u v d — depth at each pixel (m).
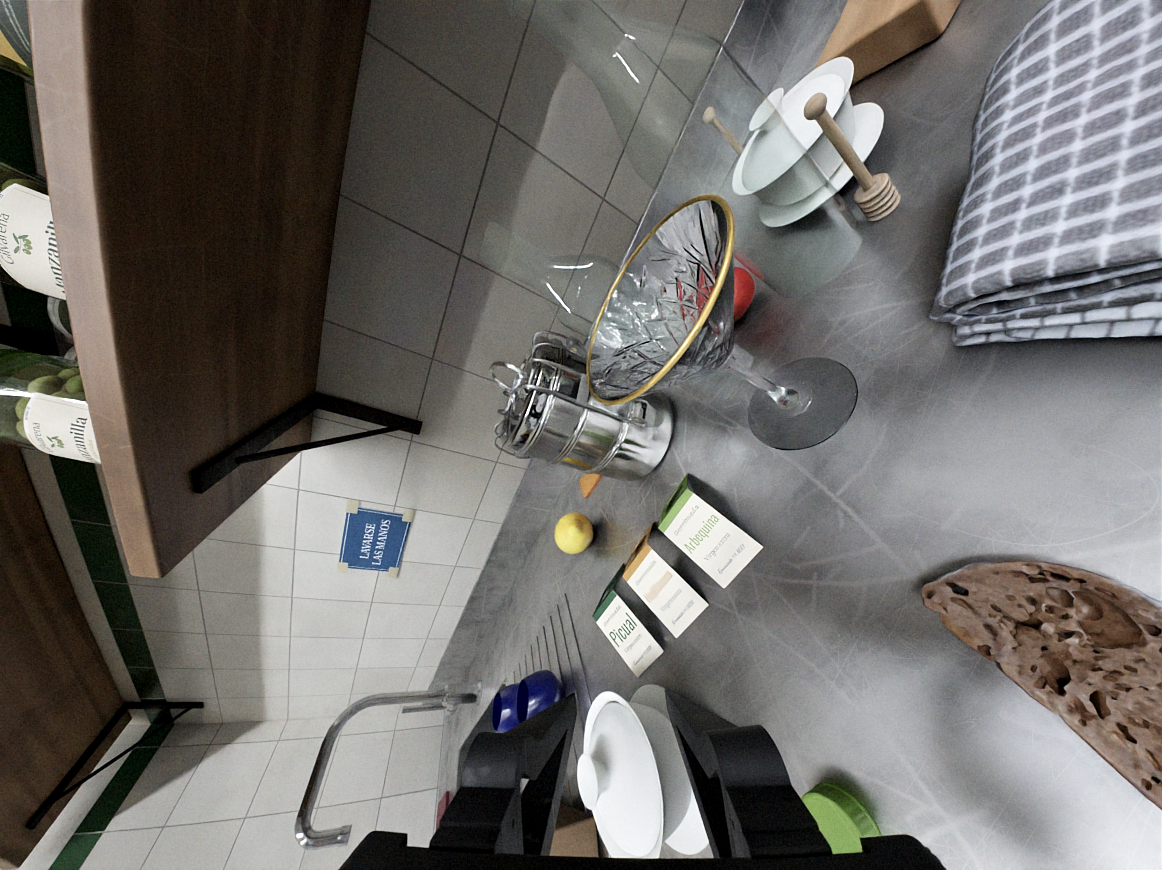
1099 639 0.095
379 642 0.709
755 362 0.277
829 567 0.184
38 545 0.387
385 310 0.382
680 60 0.332
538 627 0.523
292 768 0.710
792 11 0.324
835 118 0.204
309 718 0.803
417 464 0.501
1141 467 0.101
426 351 0.419
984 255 0.115
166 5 0.123
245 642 0.602
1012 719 0.111
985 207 0.119
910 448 0.166
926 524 0.152
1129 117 0.087
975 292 0.117
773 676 0.193
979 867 0.104
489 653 0.718
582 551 0.430
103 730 0.555
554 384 0.274
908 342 0.179
